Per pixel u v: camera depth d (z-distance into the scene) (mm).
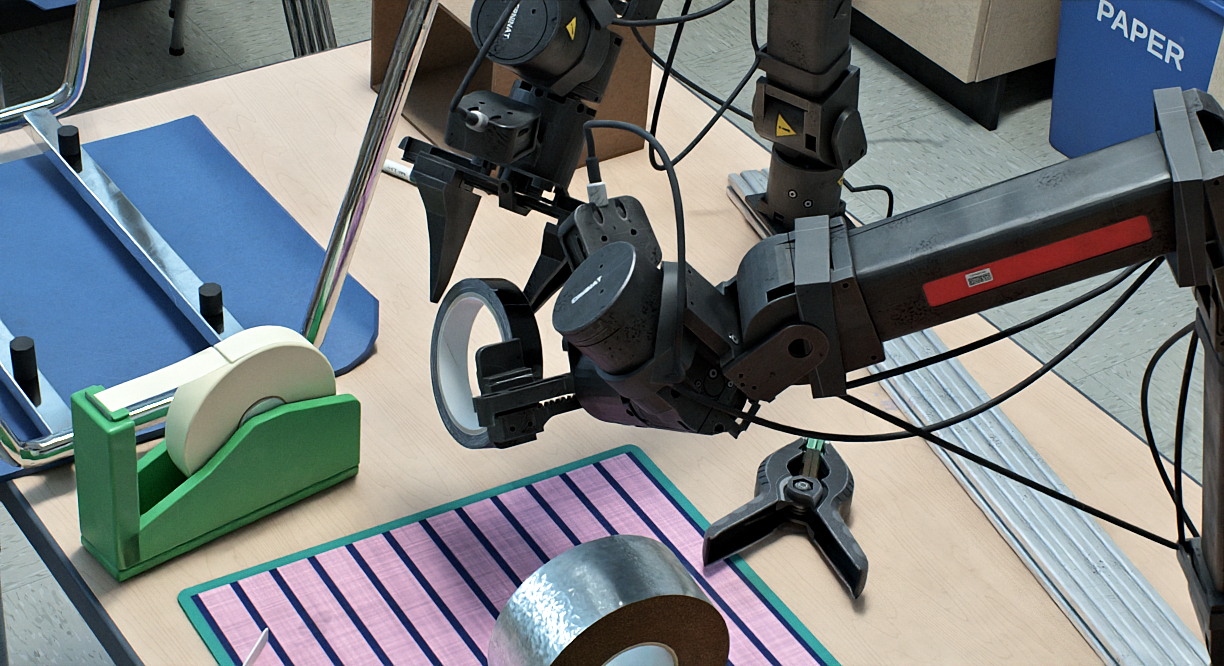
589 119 1498
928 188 3396
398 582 1564
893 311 1246
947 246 1228
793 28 1778
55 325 1741
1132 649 1545
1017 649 1563
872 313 1246
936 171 3437
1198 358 3103
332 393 1608
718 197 1990
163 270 1759
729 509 1657
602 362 1263
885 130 3521
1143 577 1602
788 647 1543
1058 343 3105
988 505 1671
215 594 1540
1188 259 1211
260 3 3685
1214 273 1217
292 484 1608
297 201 1933
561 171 1492
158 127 1985
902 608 1587
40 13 3568
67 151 1873
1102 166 1232
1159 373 3068
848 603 1587
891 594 1598
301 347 1565
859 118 1852
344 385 1737
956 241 1228
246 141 2002
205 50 3552
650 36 1977
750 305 1251
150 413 1625
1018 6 3422
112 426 1473
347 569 1570
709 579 1591
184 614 1526
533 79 1467
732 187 1988
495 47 1433
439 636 1525
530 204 1504
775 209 1911
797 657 1536
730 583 1589
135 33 3577
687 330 1260
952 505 1681
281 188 1947
